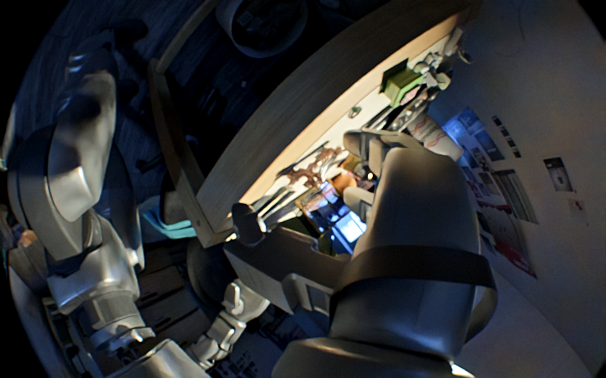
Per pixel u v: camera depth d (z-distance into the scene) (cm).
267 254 6.8
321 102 17.6
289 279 6.0
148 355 7.2
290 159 22.2
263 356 172.8
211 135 81.7
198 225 25.1
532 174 36.1
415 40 13.8
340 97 17.1
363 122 27.8
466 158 80.5
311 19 64.4
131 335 7.9
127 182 23.4
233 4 27.2
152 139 62.2
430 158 6.2
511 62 19.6
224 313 29.1
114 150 23.1
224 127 94.5
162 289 104.5
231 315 29.7
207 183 23.7
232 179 22.0
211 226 24.2
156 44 30.5
